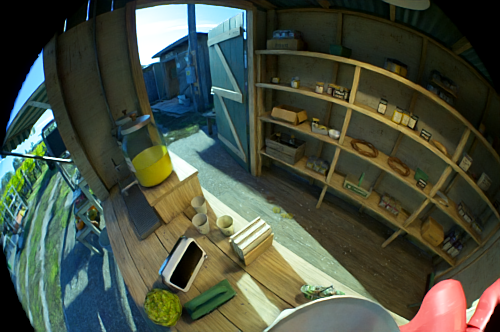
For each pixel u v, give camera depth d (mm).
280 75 1446
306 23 870
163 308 335
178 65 4602
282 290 472
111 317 829
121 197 754
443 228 965
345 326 185
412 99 726
